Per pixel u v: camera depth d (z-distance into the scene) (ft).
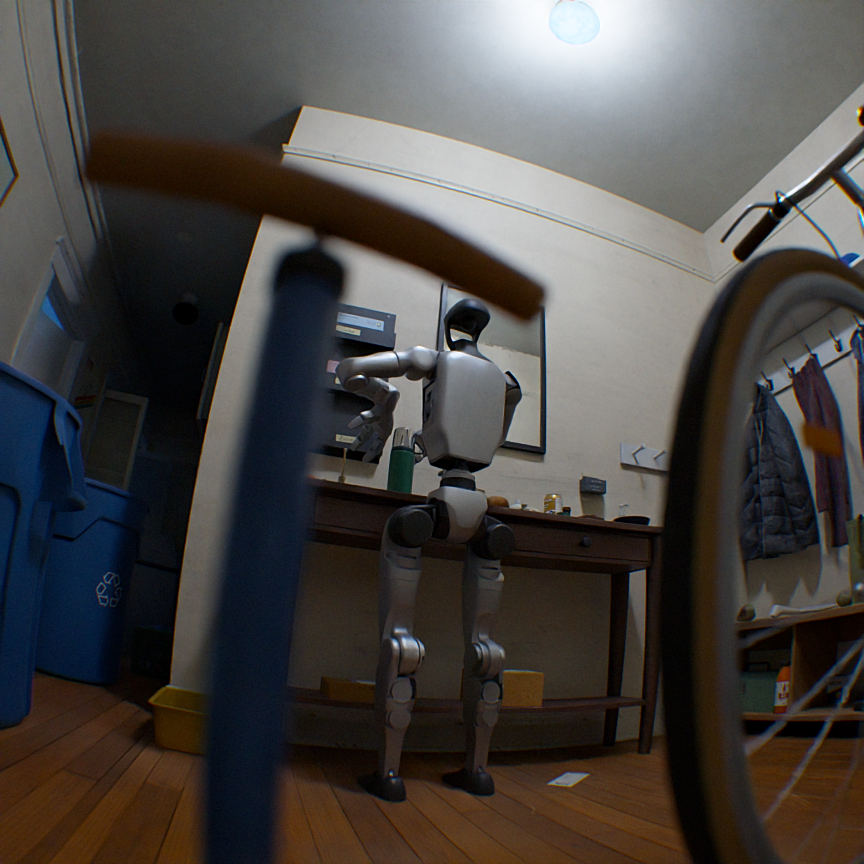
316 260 0.732
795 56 5.509
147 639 7.913
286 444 0.652
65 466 3.532
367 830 2.814
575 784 4.102
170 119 8.206
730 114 7.058
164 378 18.922
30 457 3.292
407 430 5.804
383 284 7.368
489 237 8.163
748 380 1.126
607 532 5.919
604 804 3.414
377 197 0.824
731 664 0.887
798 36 5.138
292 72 7.424
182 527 20.242
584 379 7.806
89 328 11.835
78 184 9.014
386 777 3.669
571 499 7.139
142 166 0.669
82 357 11.766
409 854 2.460
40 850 1.369
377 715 3.946
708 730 0.808
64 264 9.421
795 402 7.268
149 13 5.952
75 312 10.690
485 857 2.449
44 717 3.483
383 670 4.031
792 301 1.323
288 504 0.636
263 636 0.576
